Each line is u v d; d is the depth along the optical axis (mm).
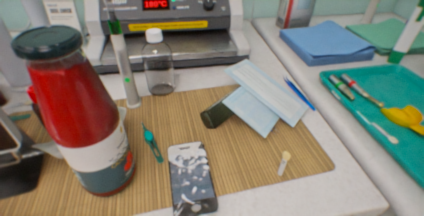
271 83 517
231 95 438
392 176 379
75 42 213
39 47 196
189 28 623
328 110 504
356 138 441
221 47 602
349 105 479
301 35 729
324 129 456
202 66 622
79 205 328
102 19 571
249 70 516
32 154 384
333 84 551
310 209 334
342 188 361
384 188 374
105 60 546
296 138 433
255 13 883
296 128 453
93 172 289
